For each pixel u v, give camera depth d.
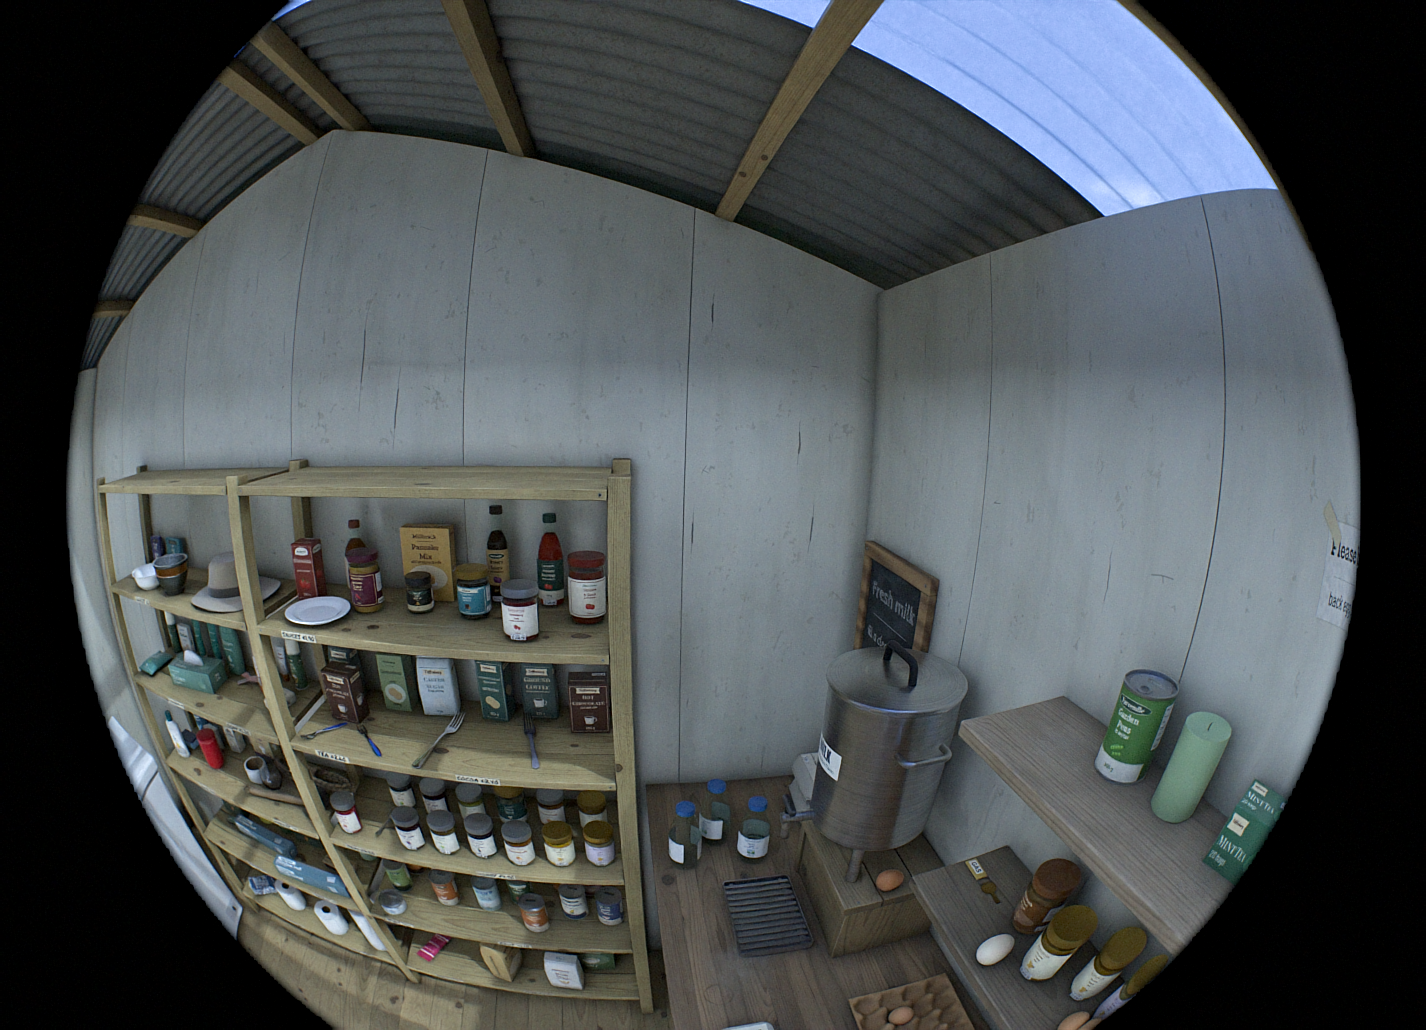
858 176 0.877
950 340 0.965
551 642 1.015
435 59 0.712
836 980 0.726
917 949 0.778
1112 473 0.571
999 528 0.827
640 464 1.263
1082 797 0.410
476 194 1.094
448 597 1.169
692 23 0.553
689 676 1.366
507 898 1.262
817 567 1.368
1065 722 0.561
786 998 0.690
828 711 0.850
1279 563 0.291
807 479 1.327
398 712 1.163
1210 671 0.376
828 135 0.778
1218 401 0.384
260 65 0.490
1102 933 0.388
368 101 0.886
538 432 1.216
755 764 1.442
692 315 1.224
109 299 0.644
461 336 1.151
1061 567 0.670
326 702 1.124
